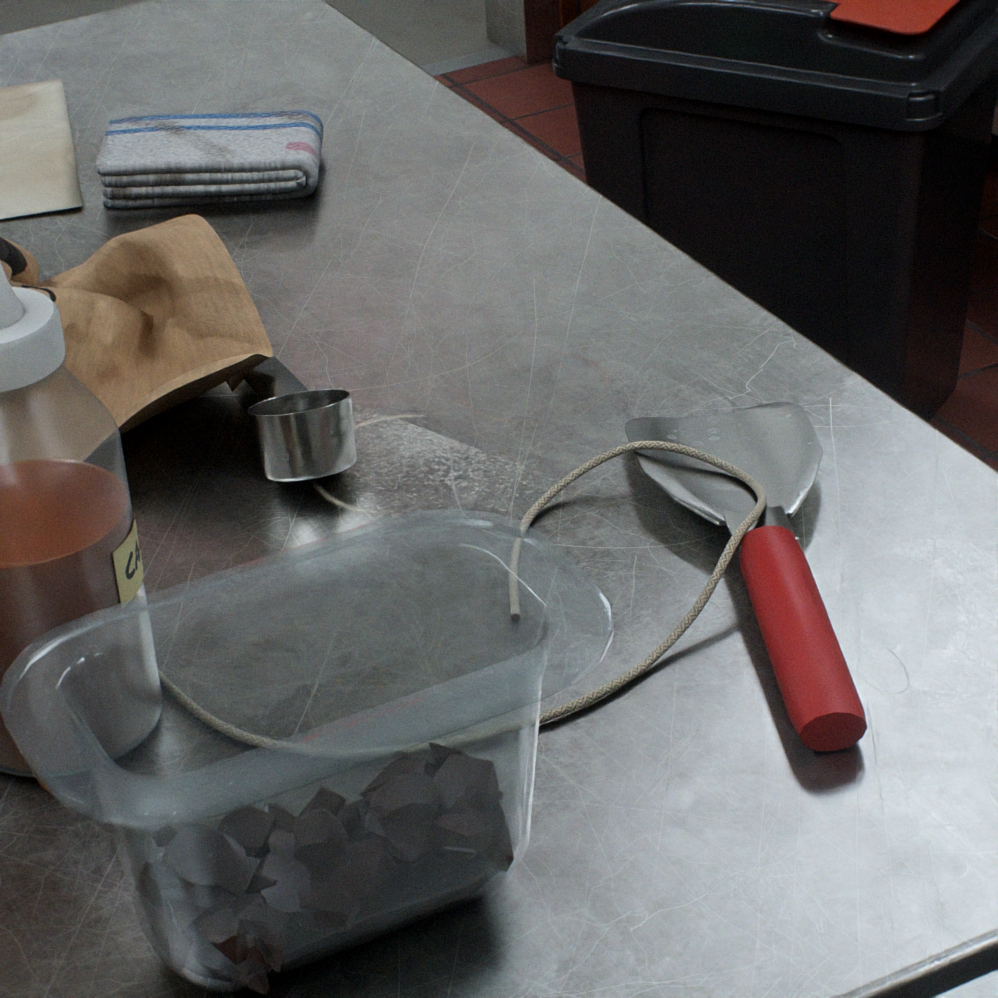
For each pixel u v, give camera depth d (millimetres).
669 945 792
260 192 1268
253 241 1235
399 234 1231
